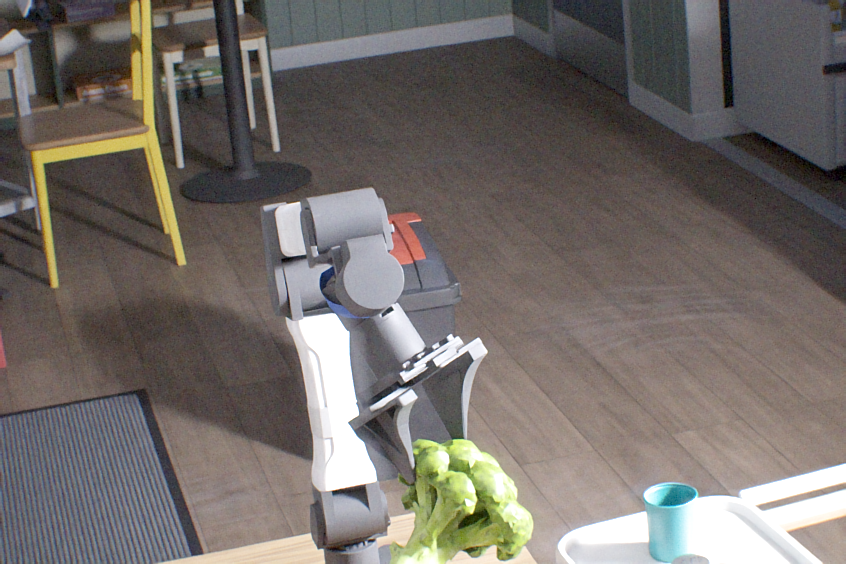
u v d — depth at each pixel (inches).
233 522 160.14
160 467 171.67
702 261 210.86
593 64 292.17
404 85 302.47
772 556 85.27
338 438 81.95
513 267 214.95
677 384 179.00
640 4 266.84
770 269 206.32
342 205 71.72
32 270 230.69
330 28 321.91
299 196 249.47
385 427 71.83
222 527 159.42
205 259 228.23
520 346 192.03
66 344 204.93
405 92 297.98
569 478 162.14
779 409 171.23
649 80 268.92
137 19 230.08
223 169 262.27
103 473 171.54
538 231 226.30
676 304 199.00
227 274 222.14
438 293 158.56
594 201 235.40
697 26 251.85
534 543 151.49
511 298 205.48
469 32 328.46
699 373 180.98
